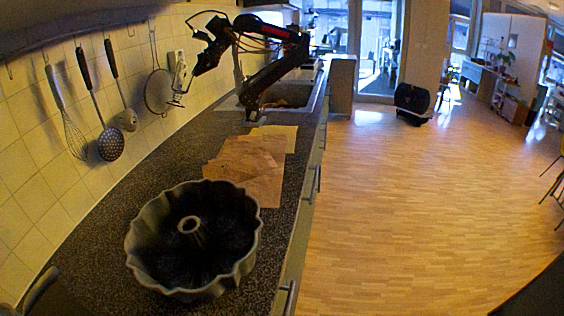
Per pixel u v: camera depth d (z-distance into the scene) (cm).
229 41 67.6
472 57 451.4
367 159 222.2
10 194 24.0
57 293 25.8
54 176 37.3
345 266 126.4
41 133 32.7
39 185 32.6
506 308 65.1
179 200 44.4
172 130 87.7
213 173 62.3
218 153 71.8
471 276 103.0
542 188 152.1
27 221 28.2
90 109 47.5
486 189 167.5
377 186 186.9
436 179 188.0
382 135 264.3
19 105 25.3
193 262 35.4
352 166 213.5
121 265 36.0
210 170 63.6
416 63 303.5
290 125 87.2
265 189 56.2
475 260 111.7
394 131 272.7
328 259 131.8
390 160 218.7
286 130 83.4
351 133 270.9
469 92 439.6
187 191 45.4
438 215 151.4
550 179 160.8
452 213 150.7
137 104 66.3
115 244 40.4
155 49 64.6
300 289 115.7
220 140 79.7
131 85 62.0
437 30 263.2
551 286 41.2
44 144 33.9
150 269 32.5
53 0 19.7
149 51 66.8
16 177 26.0
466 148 231.6
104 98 52.0
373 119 305.2
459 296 94.6
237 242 42.3
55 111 36.1
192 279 34.3
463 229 135.6
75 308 24.7
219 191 45.9
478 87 408.1
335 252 135.8
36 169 31.8
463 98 410.1
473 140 248.1
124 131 62.1
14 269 21.6
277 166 64.0
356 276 119.7
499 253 109.9
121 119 60.1
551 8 195.8
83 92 44.1
